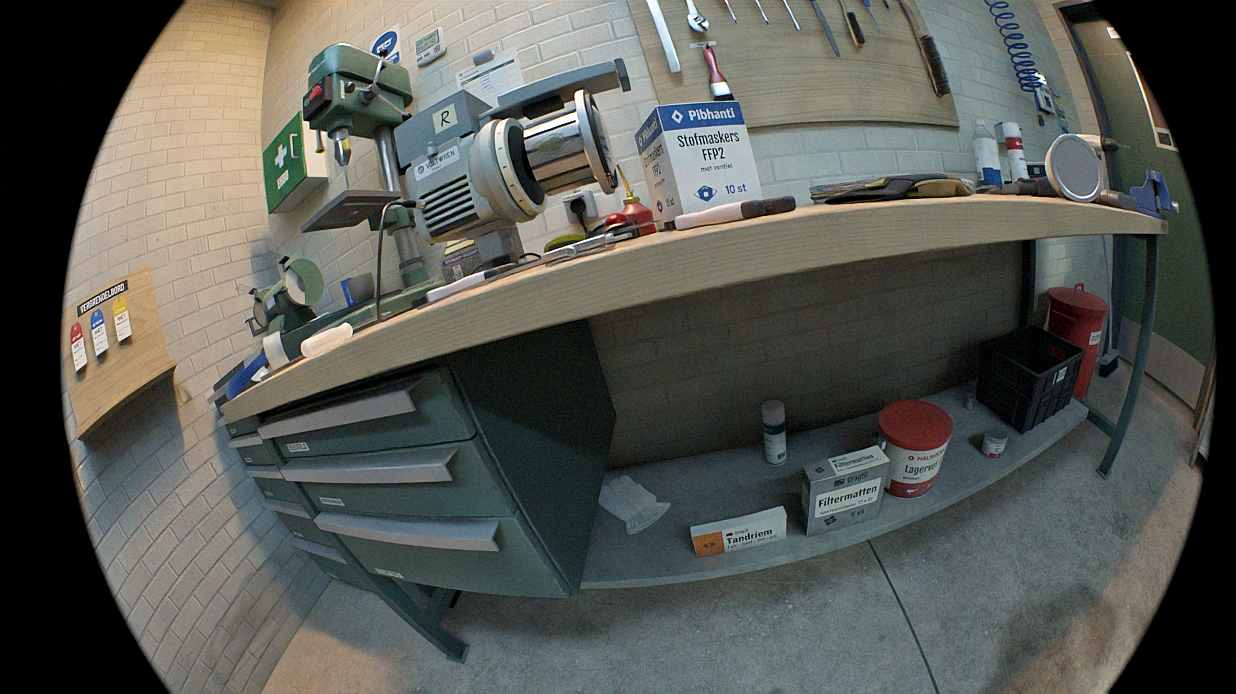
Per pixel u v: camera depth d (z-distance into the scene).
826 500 0.646
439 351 0.252
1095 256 0.673
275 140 0.664
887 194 0.255
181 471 0.396
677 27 0.672
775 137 0.793
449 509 0.398
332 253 0.967
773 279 0.941
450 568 0.459
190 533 0.348
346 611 0.786
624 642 0.704
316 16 0.537
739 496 0.892
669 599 0.809
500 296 0.233
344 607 0.803
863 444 0.914
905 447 0.626
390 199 0.656
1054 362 0.645
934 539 0.667
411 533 0.386
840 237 0.204
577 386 0.741
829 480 0.625
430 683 0.573
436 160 0.442
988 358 0.770
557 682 0.605
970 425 0.777
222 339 0.688
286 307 0.730
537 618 0.808
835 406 1.076
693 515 0.872
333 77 0.423
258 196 0.826
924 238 0.196
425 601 0.787
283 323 0.757
